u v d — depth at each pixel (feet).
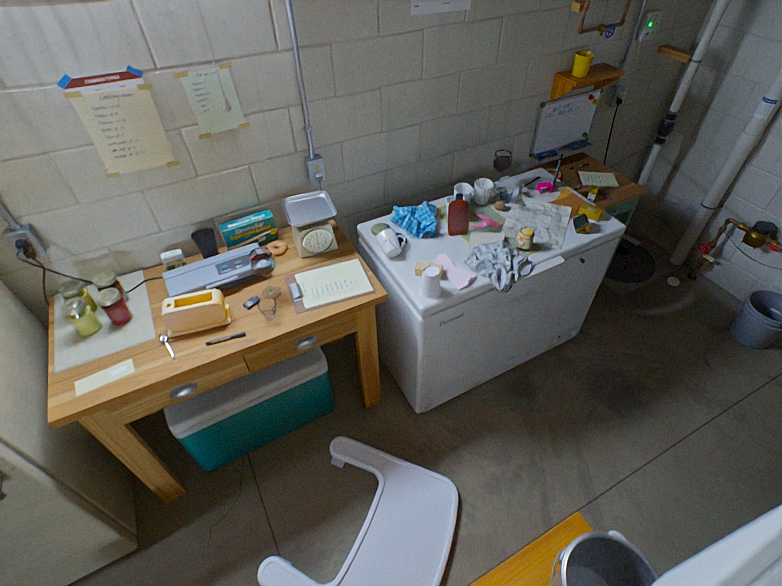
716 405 7.934
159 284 5.927
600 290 9.927
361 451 6.929
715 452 7.324
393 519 6.346
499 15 6.396
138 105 4.928
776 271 8.948
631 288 9.986
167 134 5.258
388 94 6.329
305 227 6.063
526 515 6.595
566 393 8.066
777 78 7.661
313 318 5.548
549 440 7.428
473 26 6.306
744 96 8.415
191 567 6.077
